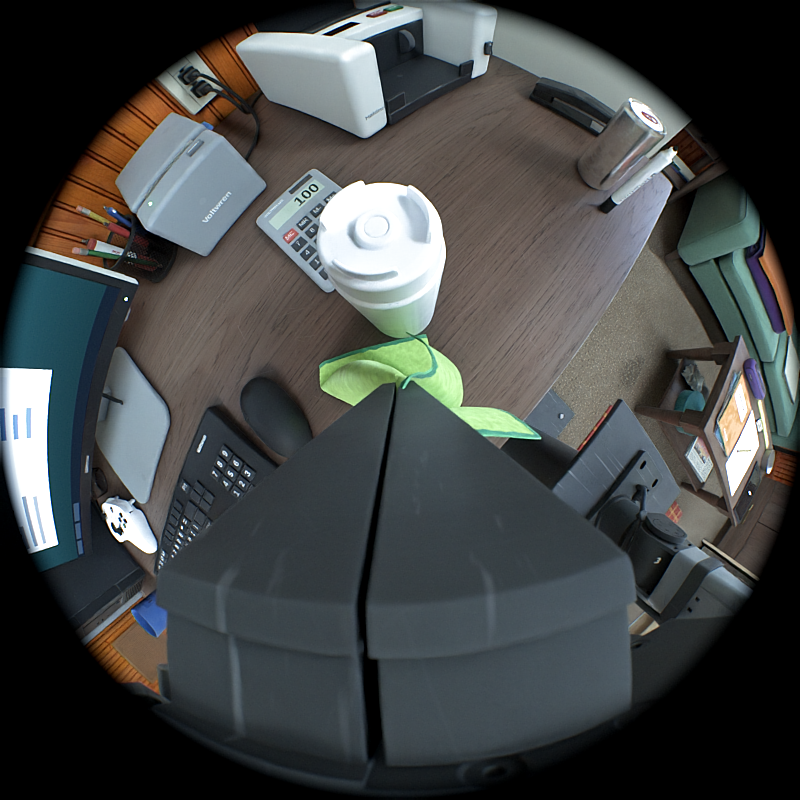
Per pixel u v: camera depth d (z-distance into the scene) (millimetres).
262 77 190
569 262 273
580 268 272
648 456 278
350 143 274
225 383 316
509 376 292
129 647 900
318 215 272
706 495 774
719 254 531
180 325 314
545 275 277
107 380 318
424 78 226
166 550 338
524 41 181
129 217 212
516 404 294
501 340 289
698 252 628
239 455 306
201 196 212
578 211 263
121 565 336
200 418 324
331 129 272
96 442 357
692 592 106
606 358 972
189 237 244
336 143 275
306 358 305
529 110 247
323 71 152
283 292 300
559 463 417
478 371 294
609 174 212
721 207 439
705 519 985
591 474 296
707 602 88
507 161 263
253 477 310
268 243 295
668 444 976
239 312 306
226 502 316
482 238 279
